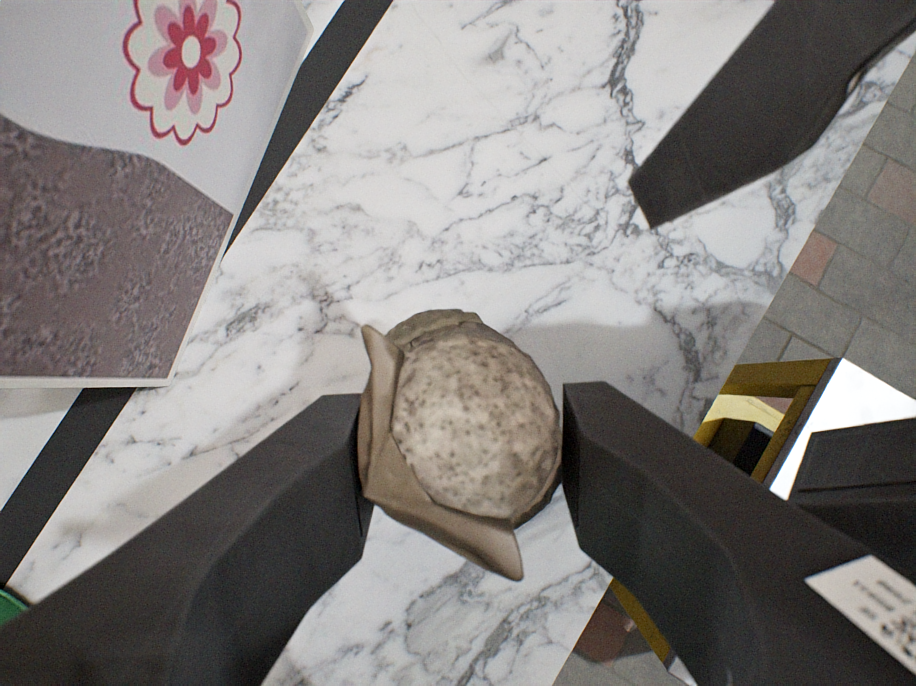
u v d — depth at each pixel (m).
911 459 0.086
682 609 0.080
